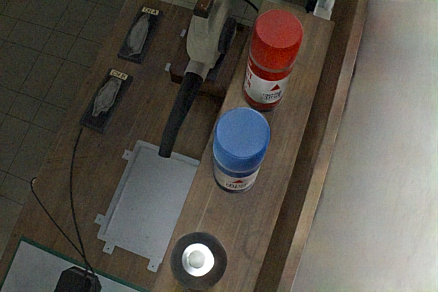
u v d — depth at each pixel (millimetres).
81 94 1154
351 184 317
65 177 1075
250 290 576
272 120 661
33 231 1026
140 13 1222
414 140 211
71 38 2182
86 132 1116
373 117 316
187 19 1237
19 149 1973
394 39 323
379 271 197
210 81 1105
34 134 2000
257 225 607
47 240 1020
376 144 283
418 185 187
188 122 1128
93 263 1003
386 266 191
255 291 546
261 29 495
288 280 381
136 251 995
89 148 1102
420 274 153
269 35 493
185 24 1231
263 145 447
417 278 154
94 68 1181
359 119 365
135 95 1153
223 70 1116
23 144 1982
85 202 1054
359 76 430
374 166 271
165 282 579
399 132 241
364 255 229
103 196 1060
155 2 1258
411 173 200
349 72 454
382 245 206
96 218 1038
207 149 645
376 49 383
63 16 2230
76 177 1075
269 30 495
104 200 1056
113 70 1155
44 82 2094
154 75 1174
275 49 489
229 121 456
